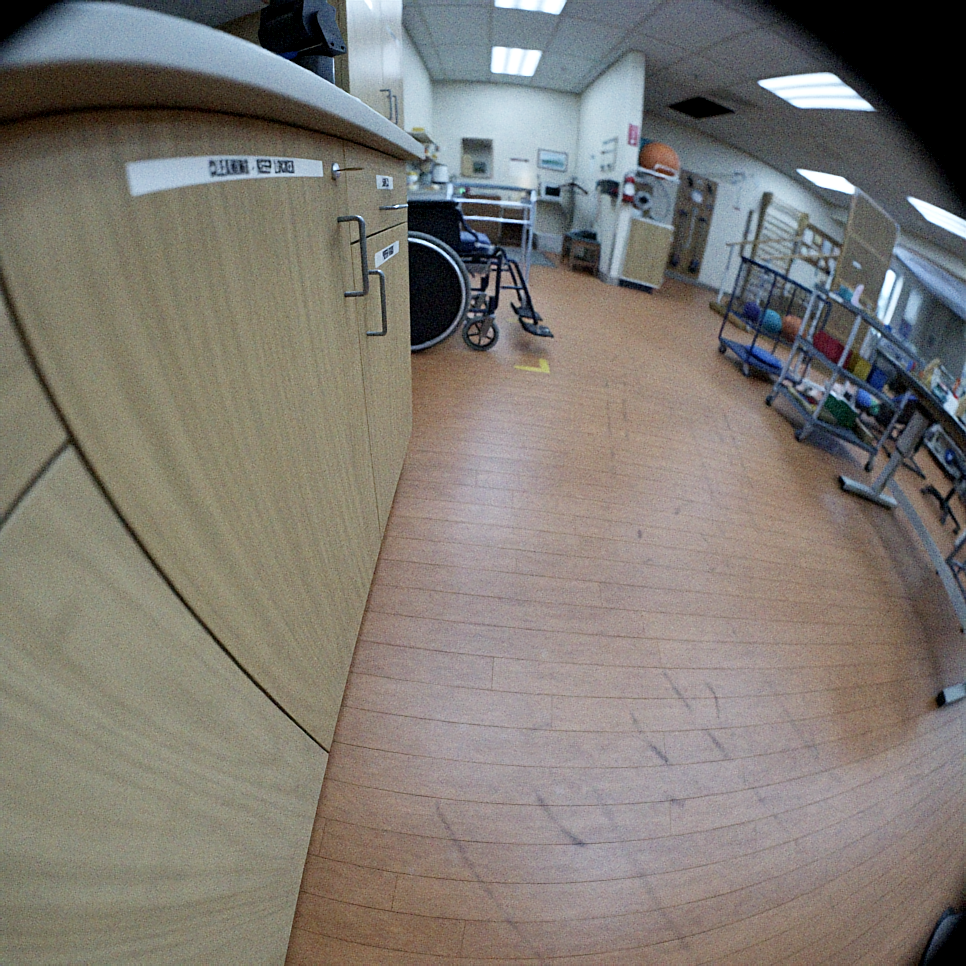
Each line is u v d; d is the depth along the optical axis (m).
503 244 4.751
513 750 0.688
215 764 0.265
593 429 1.361
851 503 1.153
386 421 0.788
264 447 0.315
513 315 2.236
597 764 0.655
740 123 1.623
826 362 1.124
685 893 0.453
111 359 0.138
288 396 0.342
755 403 1.684
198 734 0.244
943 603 0.722
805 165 1.608
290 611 0.411
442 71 2.565
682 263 4.419
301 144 0.226
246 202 0.196
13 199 0.051
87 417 0.133
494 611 0.886
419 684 0.782
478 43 1.684
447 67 2.420
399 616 0.884
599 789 0.622
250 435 0.288
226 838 0.270
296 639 0.434
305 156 0.241
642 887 0.483
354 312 0.483
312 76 0.140
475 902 0.507
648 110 2.523
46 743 0.114
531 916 0.481
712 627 0.825
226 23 0.234
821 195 2.146
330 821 0.607
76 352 0.116
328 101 0.176
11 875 0.070
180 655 0.226
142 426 0.172
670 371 1.810
